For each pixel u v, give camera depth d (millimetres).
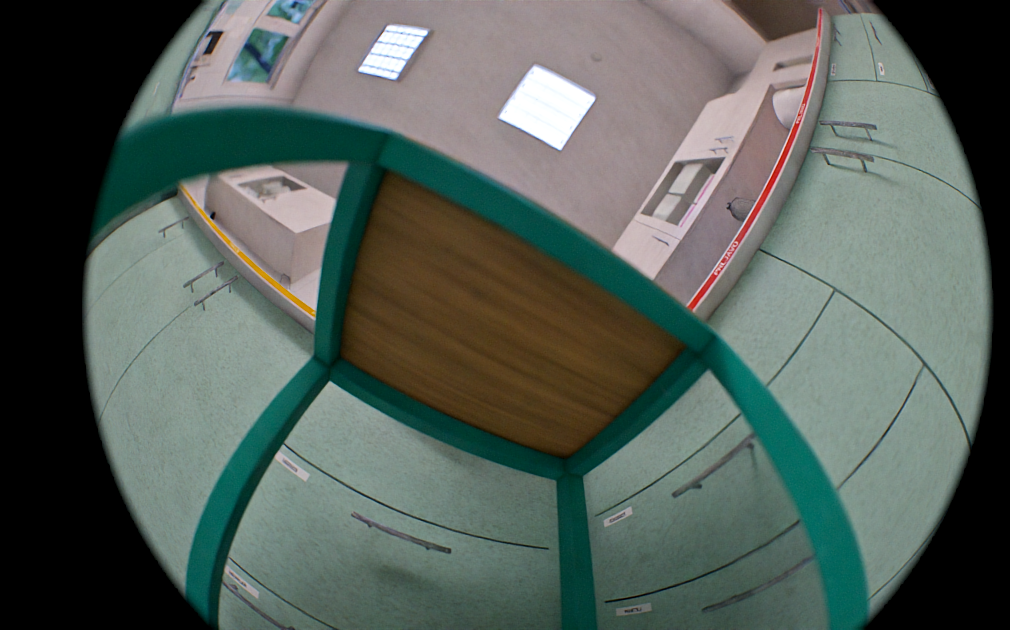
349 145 137
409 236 247
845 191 180
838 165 188
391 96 1626
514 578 286
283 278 1072
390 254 255
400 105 1681
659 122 1768
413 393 344
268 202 951
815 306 227
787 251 302
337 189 1987
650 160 1935
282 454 237
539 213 209
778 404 155
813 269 243
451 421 353
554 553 366
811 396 191
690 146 1224
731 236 982
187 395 126
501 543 340
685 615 133
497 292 275
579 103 1727
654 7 1114
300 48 870
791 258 290
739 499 211
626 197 2095
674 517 279
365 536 233
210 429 144
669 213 1276
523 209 208
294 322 437
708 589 146
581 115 1777
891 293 98
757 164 814
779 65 610
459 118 1788
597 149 1918
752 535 158
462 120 1798
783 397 232
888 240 101
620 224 2204
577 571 229
